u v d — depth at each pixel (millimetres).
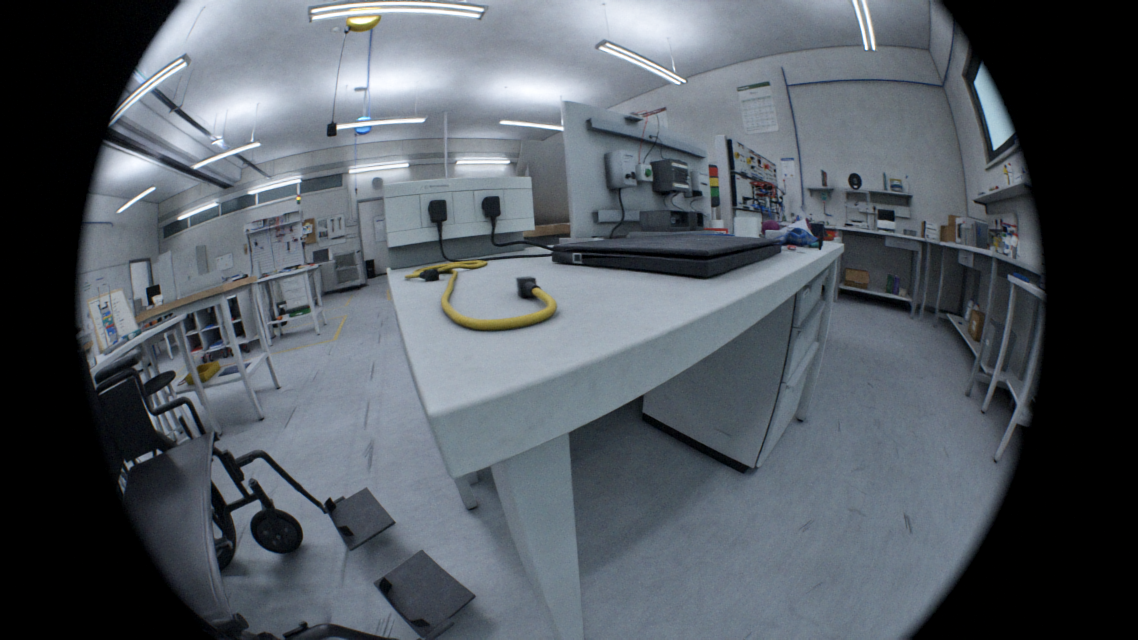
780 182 3370
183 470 176
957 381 614
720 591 439
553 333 146
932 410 609
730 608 377
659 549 627
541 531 161
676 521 715
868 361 1283
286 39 1364
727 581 462
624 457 1046
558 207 1127
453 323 173
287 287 3803
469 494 801
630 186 764
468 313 194
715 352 900
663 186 859
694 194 959
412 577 454
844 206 2430
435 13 1540
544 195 1059
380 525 597
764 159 1533
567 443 157
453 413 86
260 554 363
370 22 1293
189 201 2901
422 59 3022
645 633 374
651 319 156
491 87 4400
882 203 2118
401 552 606
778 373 713
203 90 985
